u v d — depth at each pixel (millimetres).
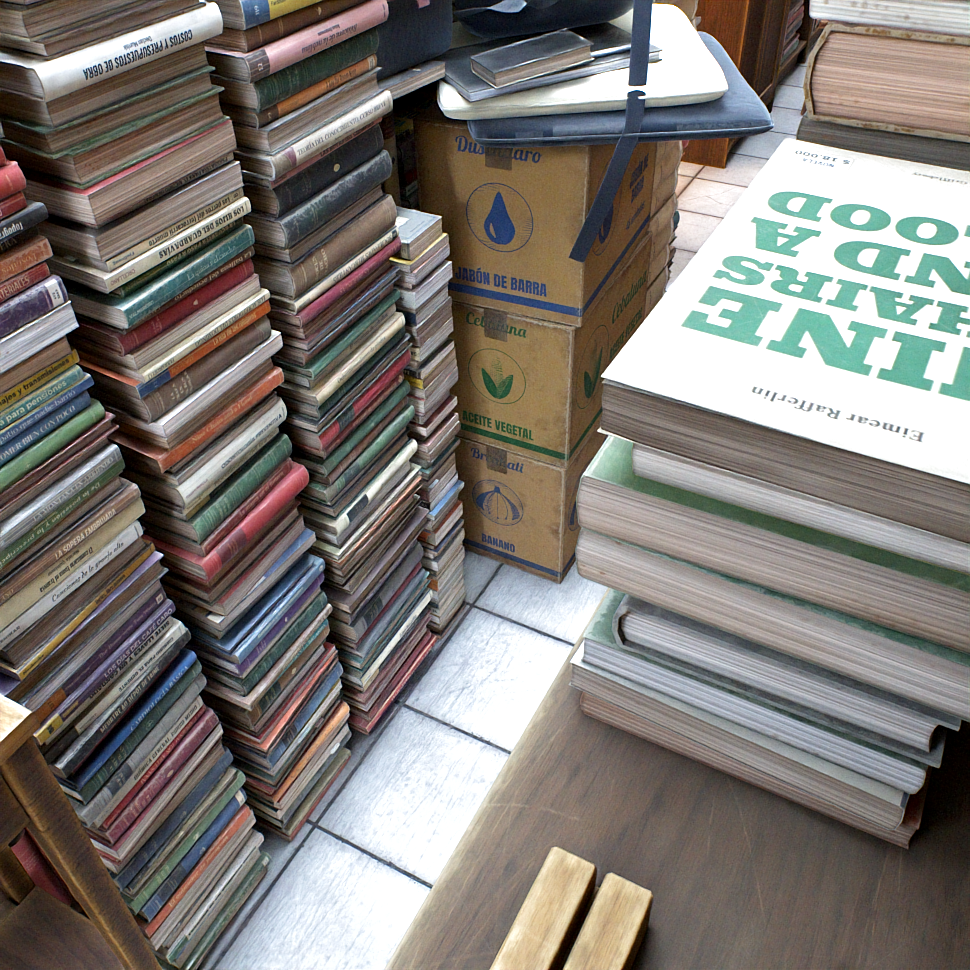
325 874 1581
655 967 357
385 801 1678
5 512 890
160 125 913
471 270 1655
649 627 393
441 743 1764
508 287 1645
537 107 1382
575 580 2063
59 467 921
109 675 1072
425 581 1783
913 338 327
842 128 460
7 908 1236
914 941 361
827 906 372
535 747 430
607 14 1458
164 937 1345
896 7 417
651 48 1416
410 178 1699
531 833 398
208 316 1043
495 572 2088
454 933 368
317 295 1198
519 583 2061
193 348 1025
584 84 1380
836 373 312
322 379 1279
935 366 314
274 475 1249
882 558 309
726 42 3376
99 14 818
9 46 807
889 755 362
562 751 428
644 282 1948
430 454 1626
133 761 1159
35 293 832
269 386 1164
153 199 927
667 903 375
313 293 1189
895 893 375
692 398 303
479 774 1714
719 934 365
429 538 1767
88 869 992
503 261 1616
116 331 957
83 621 1021
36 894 1248
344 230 1213
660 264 2271
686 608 359
